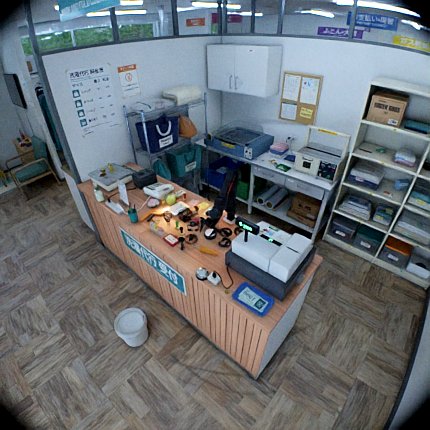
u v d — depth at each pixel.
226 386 1.788
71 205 3.715
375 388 1.687
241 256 1.485
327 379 1.783
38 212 3.597
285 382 1.790
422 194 2.062
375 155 2.241
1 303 2.343
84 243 3.052
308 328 2.130
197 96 2.749
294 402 1.673
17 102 3.873
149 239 1.782
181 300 2.008
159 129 2.588
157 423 1.590
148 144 2.490
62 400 1.677
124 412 1.641
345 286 2.458
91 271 2.698
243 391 1.755
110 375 1.850
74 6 0.994
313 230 2.882
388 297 2.319
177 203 2.077
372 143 2.465
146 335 2.075
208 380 1.826
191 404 1.692
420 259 2.545
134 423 1.585
